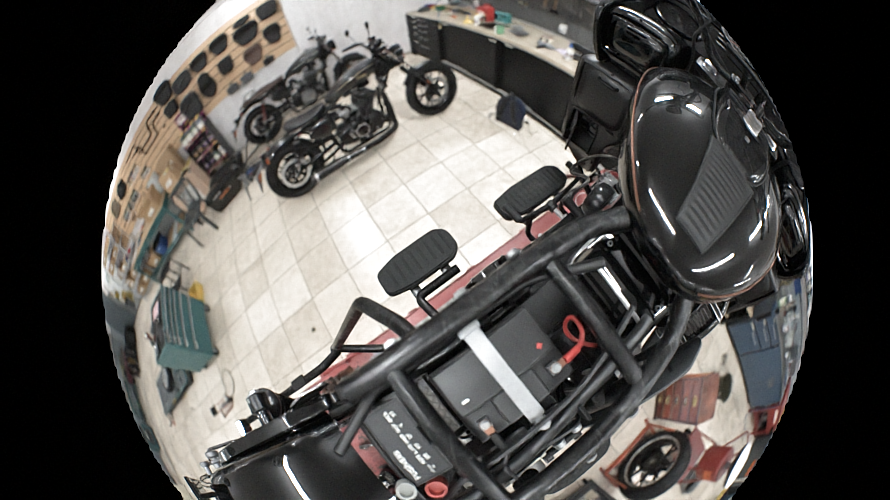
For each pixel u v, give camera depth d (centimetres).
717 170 16.9
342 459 23.9
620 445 138.2
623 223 26.5
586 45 176.1
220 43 96.4
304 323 182.0
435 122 250.5
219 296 191.7
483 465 22.6
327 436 25.4
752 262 15.2
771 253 13.5
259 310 186.1
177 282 174.5
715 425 121.1
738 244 16.0
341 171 232.7
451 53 267.4
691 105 18.4
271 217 219.9
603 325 26.2
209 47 83.6
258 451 20.1
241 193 238.7
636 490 86.0
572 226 28.9
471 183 219.3
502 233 202.1
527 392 29.0
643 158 23.1
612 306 33.8
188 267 207.4
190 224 180.4
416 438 26.2
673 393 129.1
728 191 16.2
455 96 268.3
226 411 148.9
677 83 20.0
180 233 207.4
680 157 19.8
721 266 17.6
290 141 174.0
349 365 97.9
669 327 23.9
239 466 16.9
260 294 191.3
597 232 28.3
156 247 175.3
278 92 205.5
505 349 31.6
